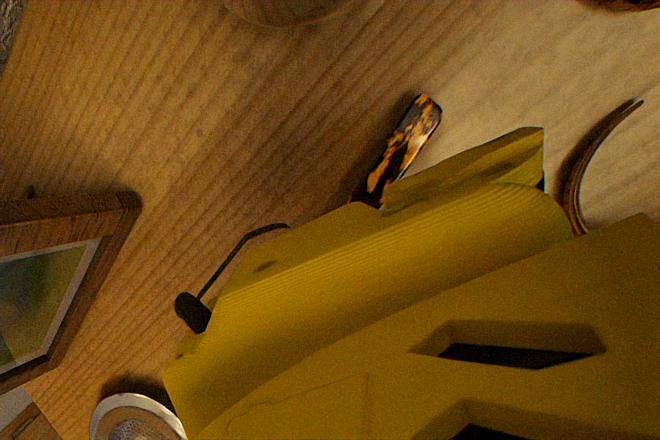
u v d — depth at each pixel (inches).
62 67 8.99
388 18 6.40
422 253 2.09
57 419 15.36
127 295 11.17
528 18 5.78
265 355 2.78
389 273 2.20
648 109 5.70
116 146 9.31
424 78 6.54
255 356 2.81
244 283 2.71
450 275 2.09
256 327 2.70
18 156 10.58
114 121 9.05
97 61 8.61
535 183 2.14
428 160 7.01
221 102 7.96
